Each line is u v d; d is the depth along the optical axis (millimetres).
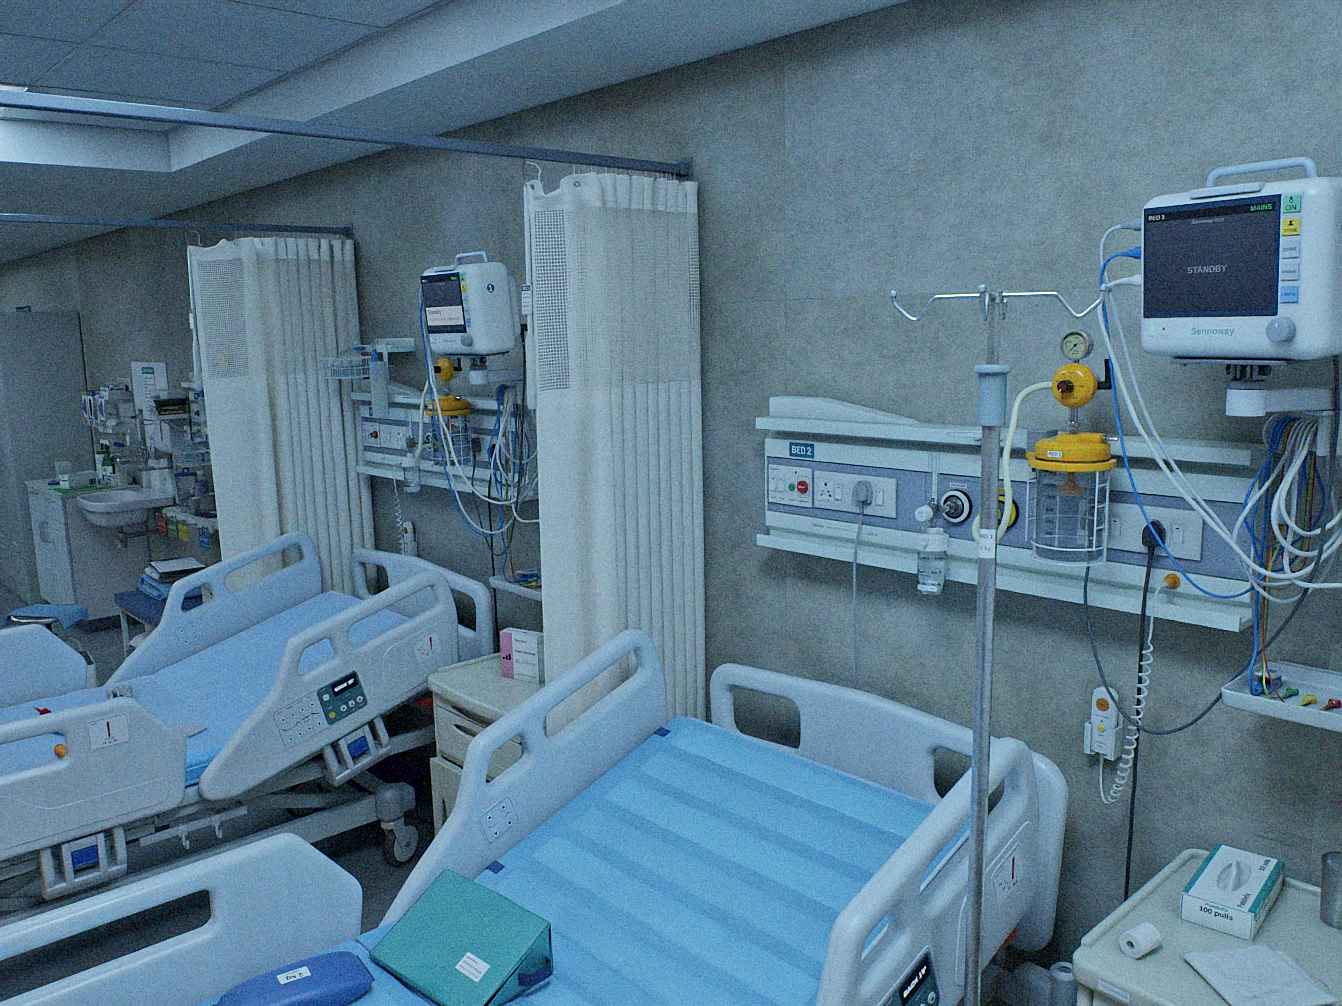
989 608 1465
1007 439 1919
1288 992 1494
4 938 1633
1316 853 1805
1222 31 1748
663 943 1877
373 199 3921
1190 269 1484
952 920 1678
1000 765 1732
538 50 2503
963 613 2272
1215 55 1761
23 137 3810
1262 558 1680
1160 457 1821
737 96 2552
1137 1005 1537
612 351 2538
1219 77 1761
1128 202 1901
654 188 2602
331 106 3115
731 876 1981
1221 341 1468
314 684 2991
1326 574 1740
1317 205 1333
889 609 2416
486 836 2238
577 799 2328
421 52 2719
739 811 2143
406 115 3214
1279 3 1680
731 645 2815
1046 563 1860
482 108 3143
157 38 2832
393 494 4098
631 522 2630
